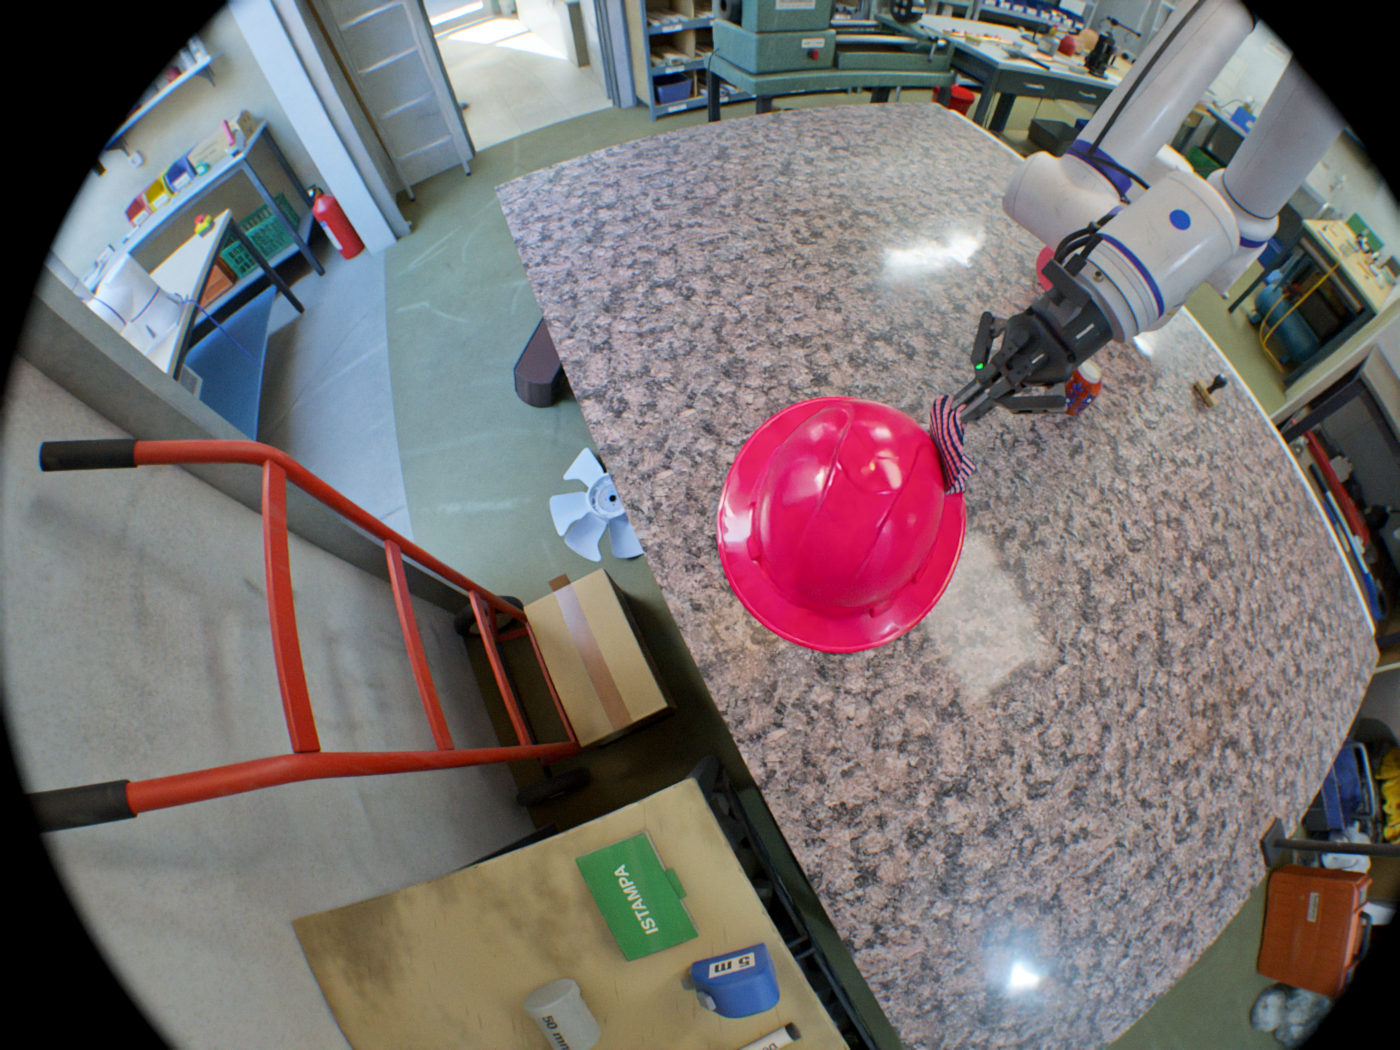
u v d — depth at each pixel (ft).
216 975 0.697
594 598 3.737
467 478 4.826
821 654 1.790
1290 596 1.852
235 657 1.525
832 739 1.690
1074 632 1.810
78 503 0.825
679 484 2.006
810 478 1.500
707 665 1.775
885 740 1.687
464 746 3.354
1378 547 2.863
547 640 3.625
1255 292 6.828
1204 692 1.702
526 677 4.180
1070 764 1.633
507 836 3.231
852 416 1.529
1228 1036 2.498
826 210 2.656
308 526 2.329
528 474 4.835
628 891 1.230
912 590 1.787
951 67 4.469
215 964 0.720
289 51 2.745
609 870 1.250
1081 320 1.135
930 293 2.415
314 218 6.359
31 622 0.553
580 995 1.145
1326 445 3.281
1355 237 4.560
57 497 0.725
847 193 2.738
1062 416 2.167
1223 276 1.876
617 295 2.372
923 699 1.734
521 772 3.903
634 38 6.152
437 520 4.669
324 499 1.604
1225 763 1.580
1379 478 2.806
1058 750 1.654
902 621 1.781
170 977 0.538
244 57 2.995
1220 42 0.636
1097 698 1.717
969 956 1.395
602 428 2.094
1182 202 0.837
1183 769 1.590
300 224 5.868
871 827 1.583
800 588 1.628
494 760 2.127
